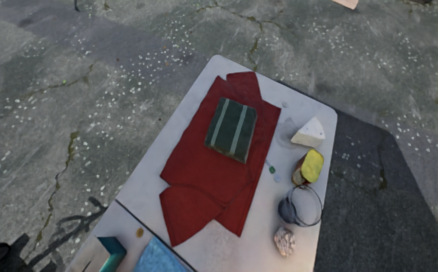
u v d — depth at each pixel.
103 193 1.259
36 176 1.312
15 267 1.058
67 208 1.211
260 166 0.581
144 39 2.064
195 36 2.096
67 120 1.540
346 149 1.431
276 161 0.596
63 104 1.620
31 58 1.901
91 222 1.173
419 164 1.376
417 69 1.864
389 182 1.309
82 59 1.899
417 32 2.162
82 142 1.443
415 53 1.982
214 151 0.598
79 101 1.637
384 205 1.235
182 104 0.704
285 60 1.914
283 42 2.056
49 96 1.662
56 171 1.330
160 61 1.893
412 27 2.209
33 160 1.369
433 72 1.844
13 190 1.264
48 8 2.351
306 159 0.514
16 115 1.561
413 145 1.451
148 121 1.541
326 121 0.671
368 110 1.612
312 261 0.467
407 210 1.220
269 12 2.343
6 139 1.451
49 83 1.737
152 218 0.512
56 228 1.155
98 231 0.496
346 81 1.777
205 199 0.529
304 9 2.382
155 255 0.455
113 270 0.442
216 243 0.485
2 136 1.464
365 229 1.165
